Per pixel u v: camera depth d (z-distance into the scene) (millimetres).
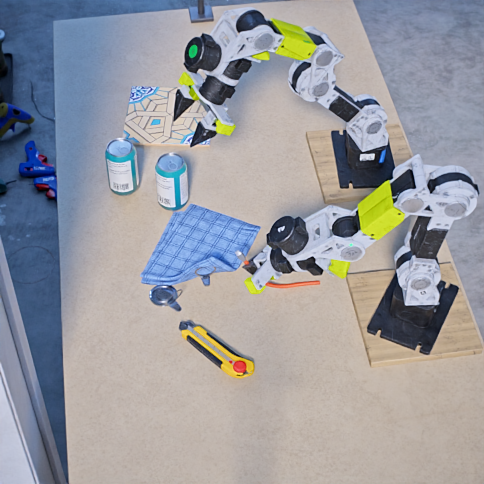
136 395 1821
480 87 3680
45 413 1910
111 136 2286
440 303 1936
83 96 2381
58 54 2490
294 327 1927
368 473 1717
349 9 2627
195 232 2084
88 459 1731
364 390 1832
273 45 1831
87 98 2376
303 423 1784
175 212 2124
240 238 2073
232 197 2158
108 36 2540
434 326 1898
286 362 1873
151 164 2225
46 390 2780
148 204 2143
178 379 1845
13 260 3099
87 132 2295
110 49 2504
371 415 1796
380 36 3881
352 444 1756
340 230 1749
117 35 2543
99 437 1761
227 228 2092
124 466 1723
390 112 2350
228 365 1845
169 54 2491
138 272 2016
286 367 1865
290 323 1934
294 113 2343
